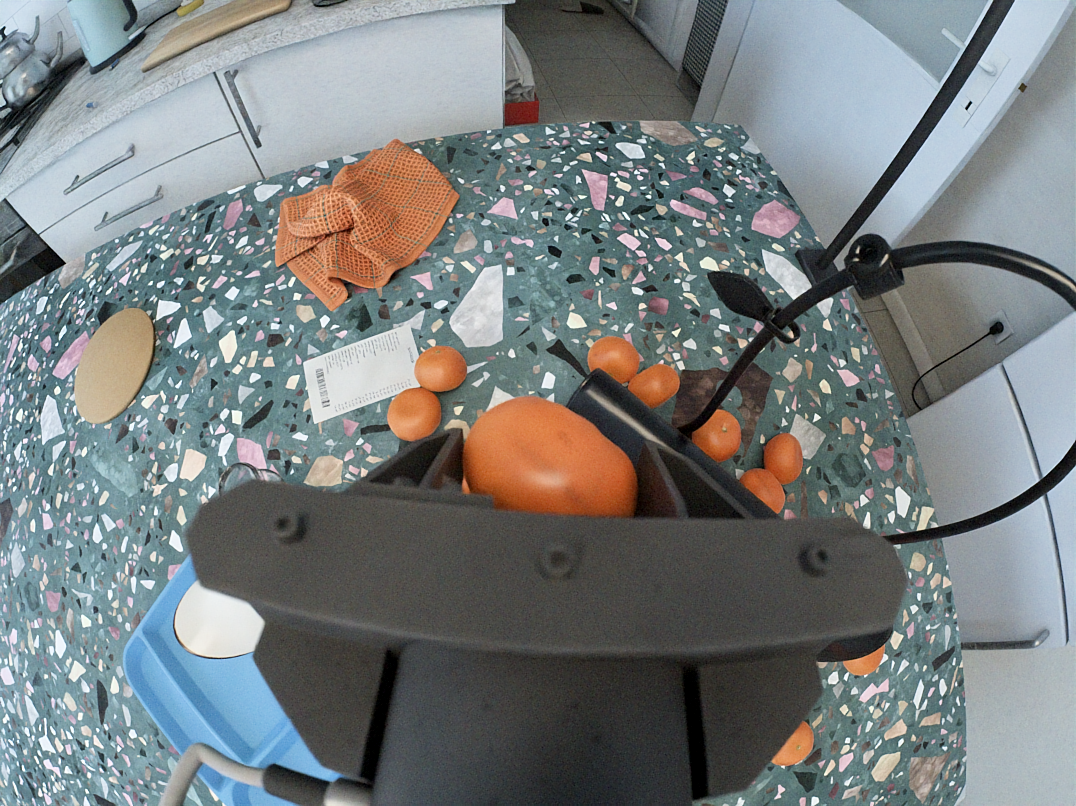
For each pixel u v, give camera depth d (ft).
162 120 1.719
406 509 0.208
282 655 0.231
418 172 1.889
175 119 1.761
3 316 1.612
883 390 1.639
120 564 1.215
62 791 0.697
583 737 0.170
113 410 1.409
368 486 0.231
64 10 1.350
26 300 1.660
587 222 1.865
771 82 3.677
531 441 0.371
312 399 1.514
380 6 1.602
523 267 1.758
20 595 1.052
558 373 1.593
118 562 1.216
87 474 1.328
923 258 0.415
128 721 0.970
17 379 1.458
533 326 1.659
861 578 0.177
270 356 1.573
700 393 1.590
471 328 1.646
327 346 1.597
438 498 0.229
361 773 0.184
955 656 1.190
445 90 2.280
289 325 1.625
